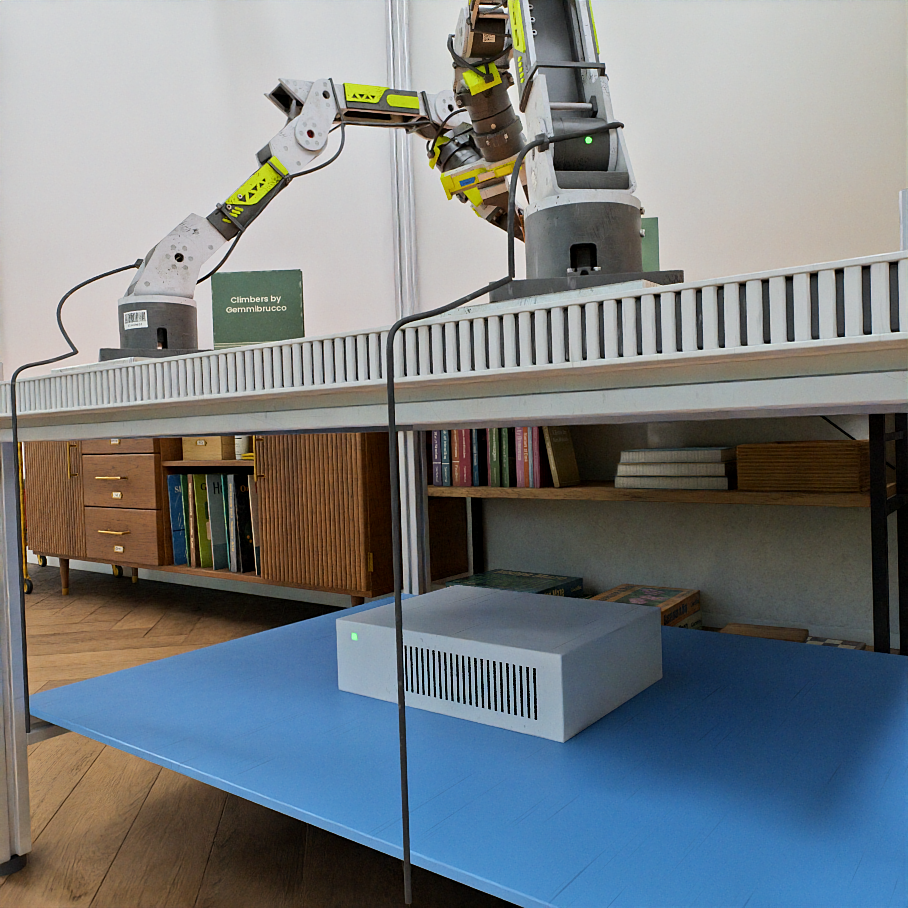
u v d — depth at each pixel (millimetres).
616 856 709
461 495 2115
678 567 2160
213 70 1524
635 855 710
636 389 529
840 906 625
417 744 980
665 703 1096
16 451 900
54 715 1130
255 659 1384
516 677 1007
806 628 1957
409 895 570
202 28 1505
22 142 1241
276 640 1510
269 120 1630
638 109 1581
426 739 995
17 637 1169
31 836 1267
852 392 451
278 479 2379
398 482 2299
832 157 1373
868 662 1251
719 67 1483
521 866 698
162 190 1433
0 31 1217
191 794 1399
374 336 615
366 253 1852
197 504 2700
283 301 1390
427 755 946
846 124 1358
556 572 2384
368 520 2197
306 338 659
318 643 1478
